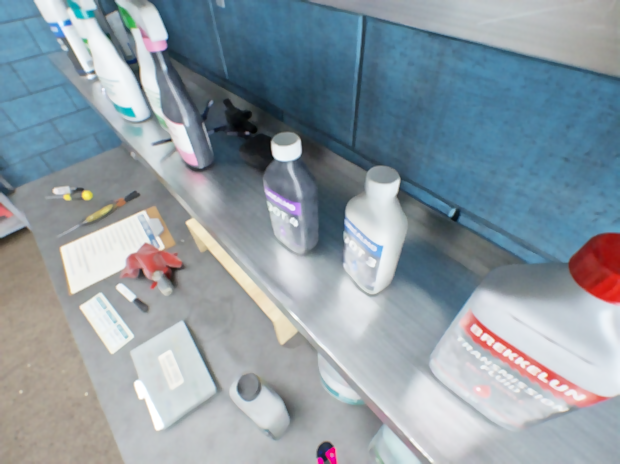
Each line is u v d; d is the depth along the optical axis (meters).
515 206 0.376
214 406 0.698
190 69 0.862
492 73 0.319
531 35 0.076
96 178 1.267
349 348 0.376
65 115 2.377
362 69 0.438
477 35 0.084
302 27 0.481
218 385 0.727
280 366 0.751
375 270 0.375
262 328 0.816
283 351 0.774
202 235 0.860
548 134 0.311
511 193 0.371
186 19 0.741
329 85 0.503
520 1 0.074
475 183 0.400
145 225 1.074
